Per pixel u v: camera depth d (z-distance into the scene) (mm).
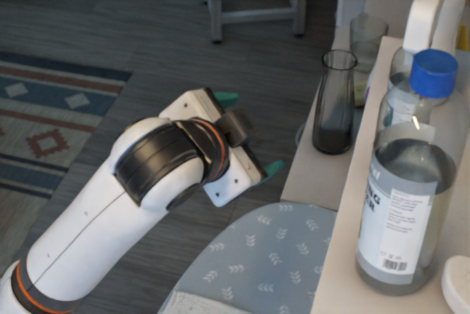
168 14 3526
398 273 684
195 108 746
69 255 703
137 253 2458
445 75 559
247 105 3019
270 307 1185
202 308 1181
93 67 3212
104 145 2849
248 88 3101
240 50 3302
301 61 3240
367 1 1882
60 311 752
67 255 704
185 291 1210
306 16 3508
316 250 1271
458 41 1749
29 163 2771
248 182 736
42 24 3483
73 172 2741
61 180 2710
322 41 3353
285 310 1181
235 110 749
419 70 566
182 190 648
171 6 3579
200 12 3536
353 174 834
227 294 1205
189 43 3345
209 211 2596
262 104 3023
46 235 727
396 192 622
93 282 732
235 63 3230
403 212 632
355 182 825
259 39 3365
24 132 2902
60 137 2878
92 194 682
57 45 3349
